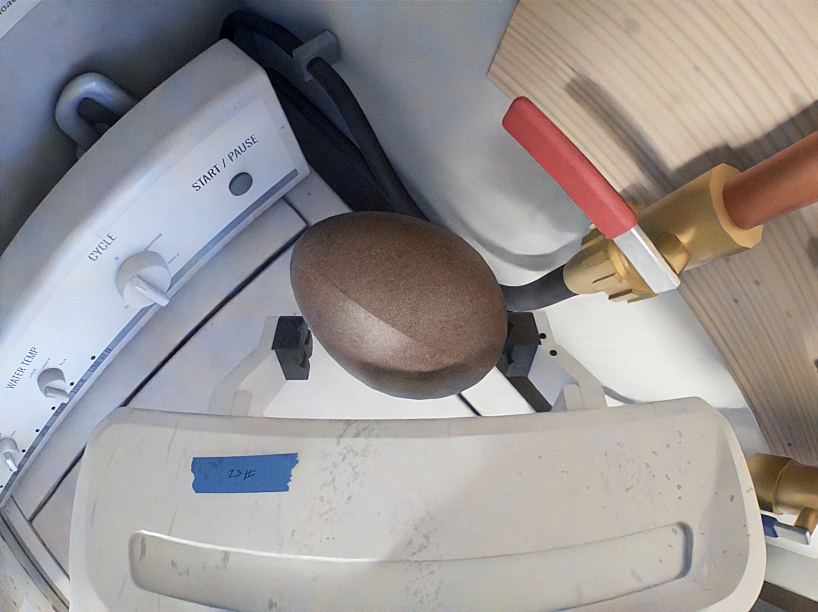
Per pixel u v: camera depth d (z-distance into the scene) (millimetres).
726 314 174
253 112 336
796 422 161
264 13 379
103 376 407
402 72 293
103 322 364
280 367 143
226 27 374
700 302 188
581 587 79
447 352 122
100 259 313
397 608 78
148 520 86
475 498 94
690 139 130
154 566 79
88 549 76
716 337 192
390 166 369
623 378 367
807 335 129
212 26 391
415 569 84
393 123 373
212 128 316
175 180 325
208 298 432
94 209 281
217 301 433
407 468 100
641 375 334
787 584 220
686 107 121
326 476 98
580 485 95
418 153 381
